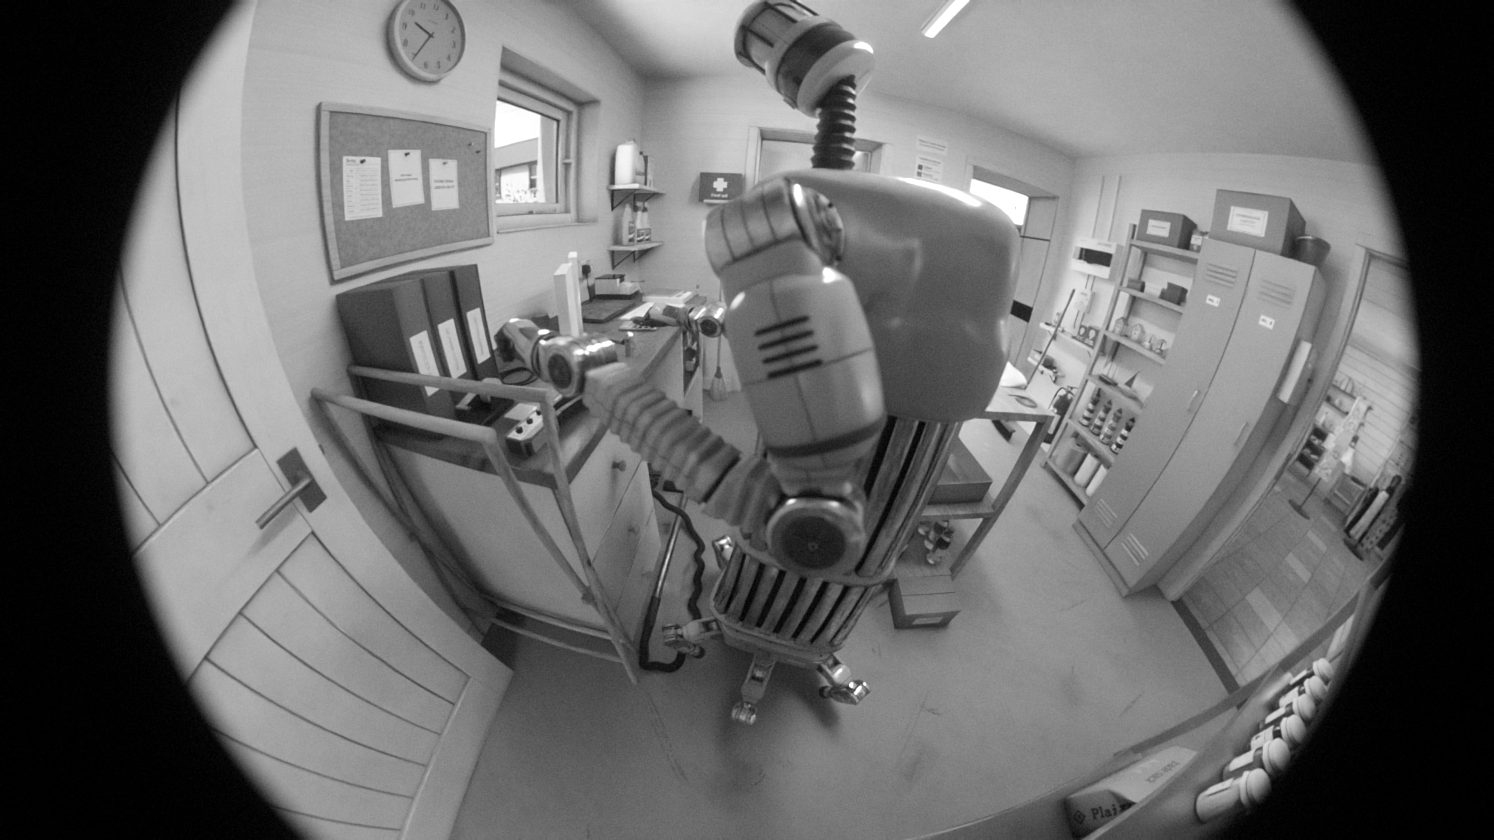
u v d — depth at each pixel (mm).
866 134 1852
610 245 1830
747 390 279
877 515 516
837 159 402
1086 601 1041
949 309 335
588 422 686
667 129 1881
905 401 391
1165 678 555
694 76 1709
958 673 879
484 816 295
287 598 175
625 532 898
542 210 1341
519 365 902
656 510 1573
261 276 214
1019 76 1035
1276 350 431
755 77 1714
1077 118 1171
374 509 511
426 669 431
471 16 449
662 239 2232
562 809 405
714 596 899
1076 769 423
